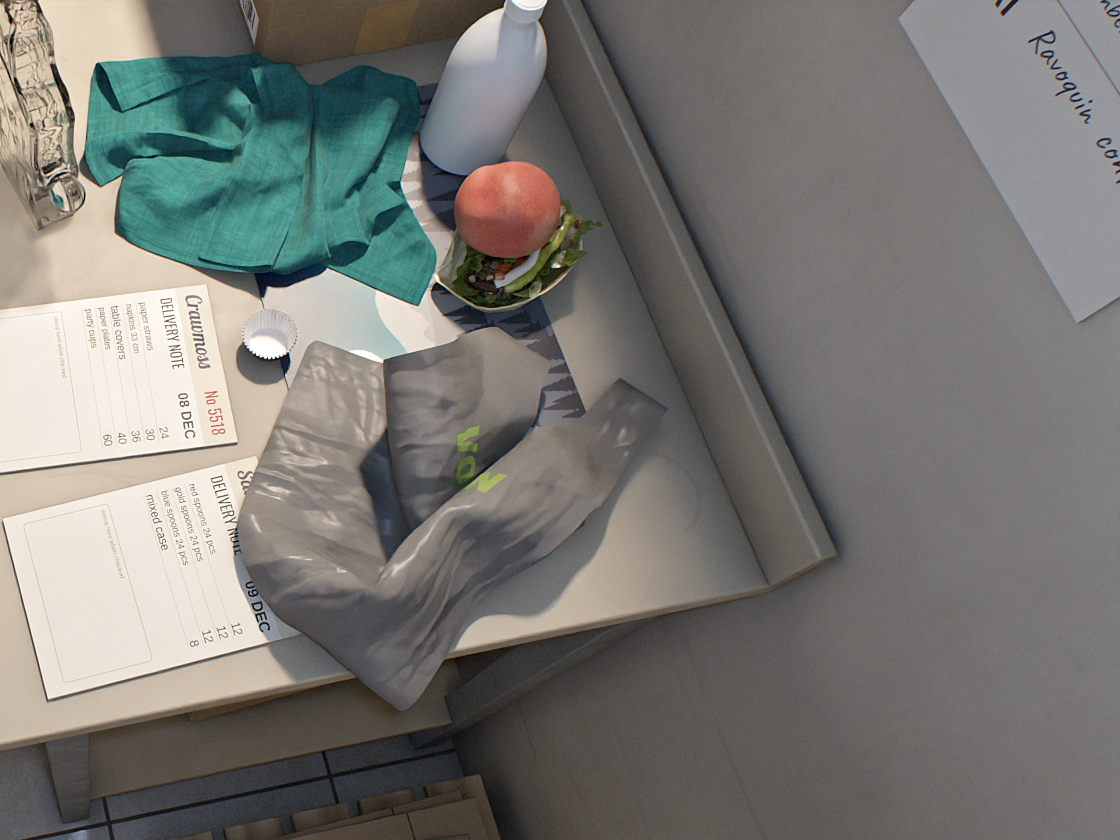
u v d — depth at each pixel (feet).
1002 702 2.420
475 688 4.749
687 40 3.003
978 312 2.296
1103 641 2.165
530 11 2.956
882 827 2.849
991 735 2.465
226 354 3.277
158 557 3.057
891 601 2.675
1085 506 2.149
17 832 5.666
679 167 3.136
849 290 2.619
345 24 3.502
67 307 3.332
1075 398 2.127
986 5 2.144
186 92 3.553
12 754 5.801
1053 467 2.199
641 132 3.240
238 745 5.088
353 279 3.348
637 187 3.228
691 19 2.972
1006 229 2.200
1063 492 2.188
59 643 2.981
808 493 2.848
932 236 2.369
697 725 3.573
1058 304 2.125
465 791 5.180
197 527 3.085
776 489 2.894
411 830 4.982
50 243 3.422
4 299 3.358
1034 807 2.391
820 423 2.792
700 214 3.087
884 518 2.647
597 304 3.307
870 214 2.518
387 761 5.747
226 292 3.349
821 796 3.055
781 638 3.093
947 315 2.370
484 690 4.657
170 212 3.380
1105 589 2.141
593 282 3.333
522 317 3.292
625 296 3.314
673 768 3.761
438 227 3.404
